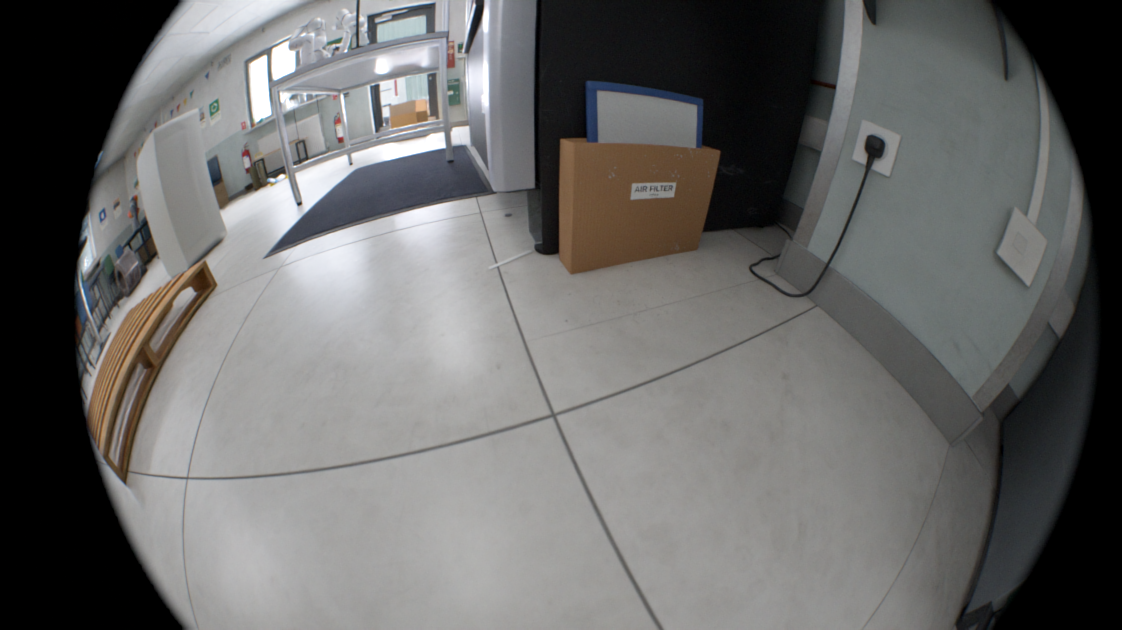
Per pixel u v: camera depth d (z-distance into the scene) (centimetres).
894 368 35.6
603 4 30.8
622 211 50.2
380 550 17.7
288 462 21.2
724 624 14.5
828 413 31.7
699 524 22.7
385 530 19.4
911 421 28.2
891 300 35.8
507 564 19.4
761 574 17.8
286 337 36.4
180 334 29.0
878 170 31.4
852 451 26.7
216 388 24.0
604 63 38.3
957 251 21.4
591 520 23.3
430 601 15.2
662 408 33.3
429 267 54.7
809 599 14.3
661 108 45.5
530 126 41.5
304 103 217.7
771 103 53.8
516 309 46.0
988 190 12.5
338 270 53.5
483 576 18.1
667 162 47.3
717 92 48.2
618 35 35.4
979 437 20.3
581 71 38.1
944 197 21.4
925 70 14.1
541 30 31.5
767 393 34.9
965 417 20.0
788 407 33.0
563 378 36.2
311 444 24.0
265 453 20.6
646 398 34.4
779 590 16.0
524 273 53.9
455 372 35.7
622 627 15.3
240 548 9.6
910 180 26.6
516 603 16.6
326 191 117.7
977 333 19.1
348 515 19.3
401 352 37.3
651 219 54.0
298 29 57.6
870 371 37.3
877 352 39.1
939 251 24.8
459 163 130.9
